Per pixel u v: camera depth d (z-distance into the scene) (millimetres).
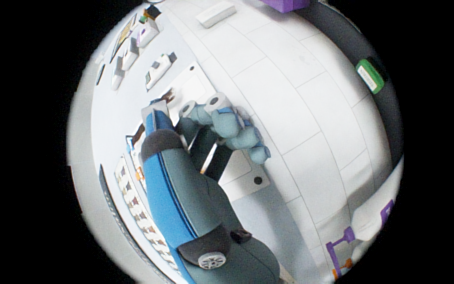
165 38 341
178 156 77
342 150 200
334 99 198
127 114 421
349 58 162
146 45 383
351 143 191
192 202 65
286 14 199
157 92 346
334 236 200
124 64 374
